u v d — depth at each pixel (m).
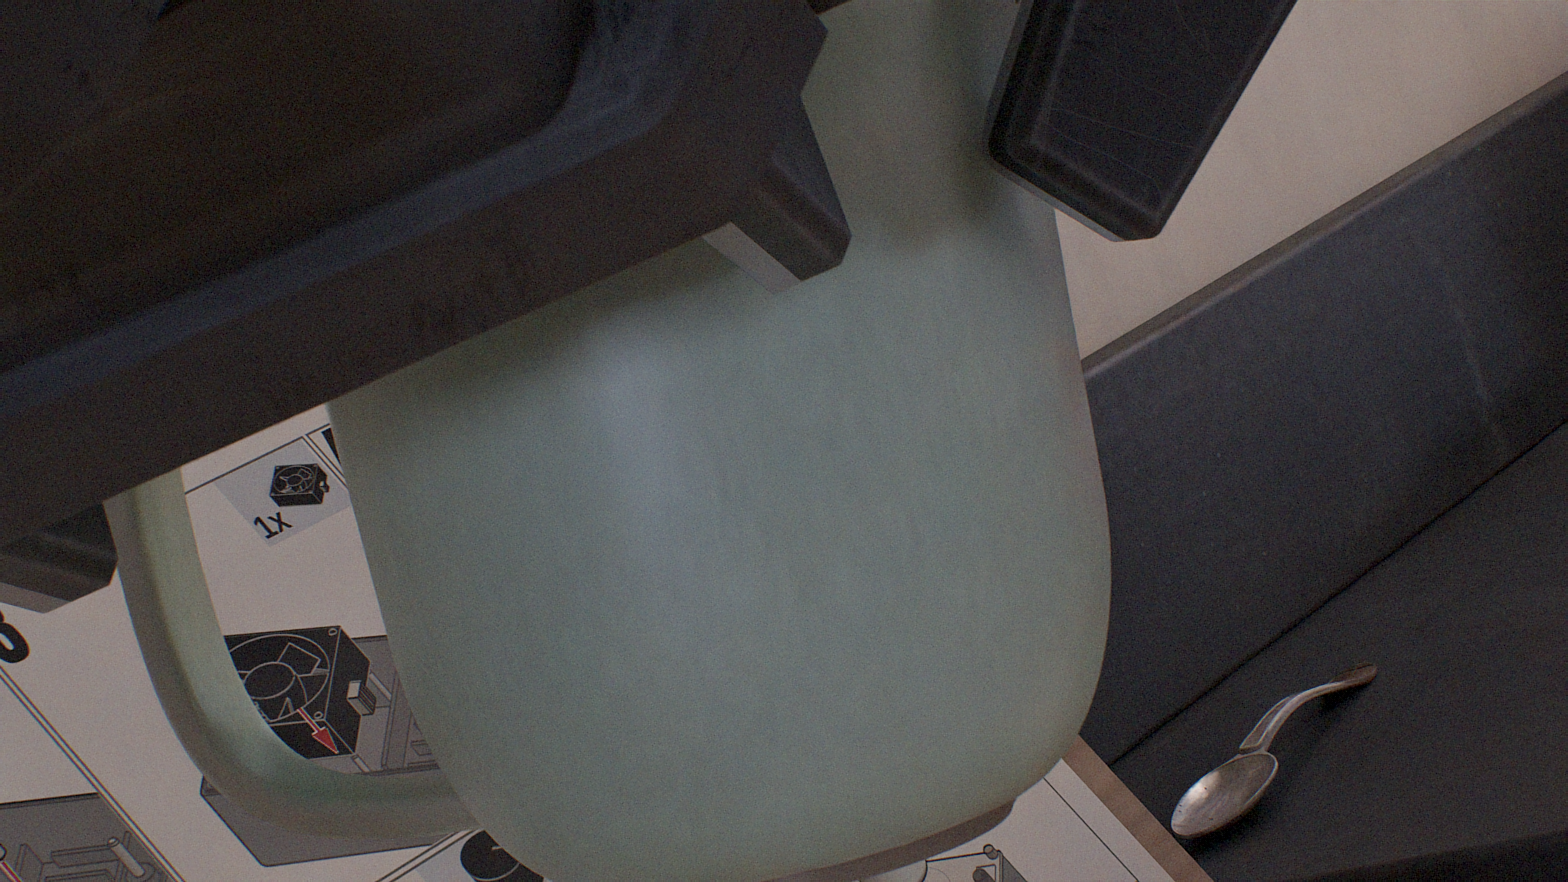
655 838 0.419
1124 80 0.417
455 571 0.418
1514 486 1.292
